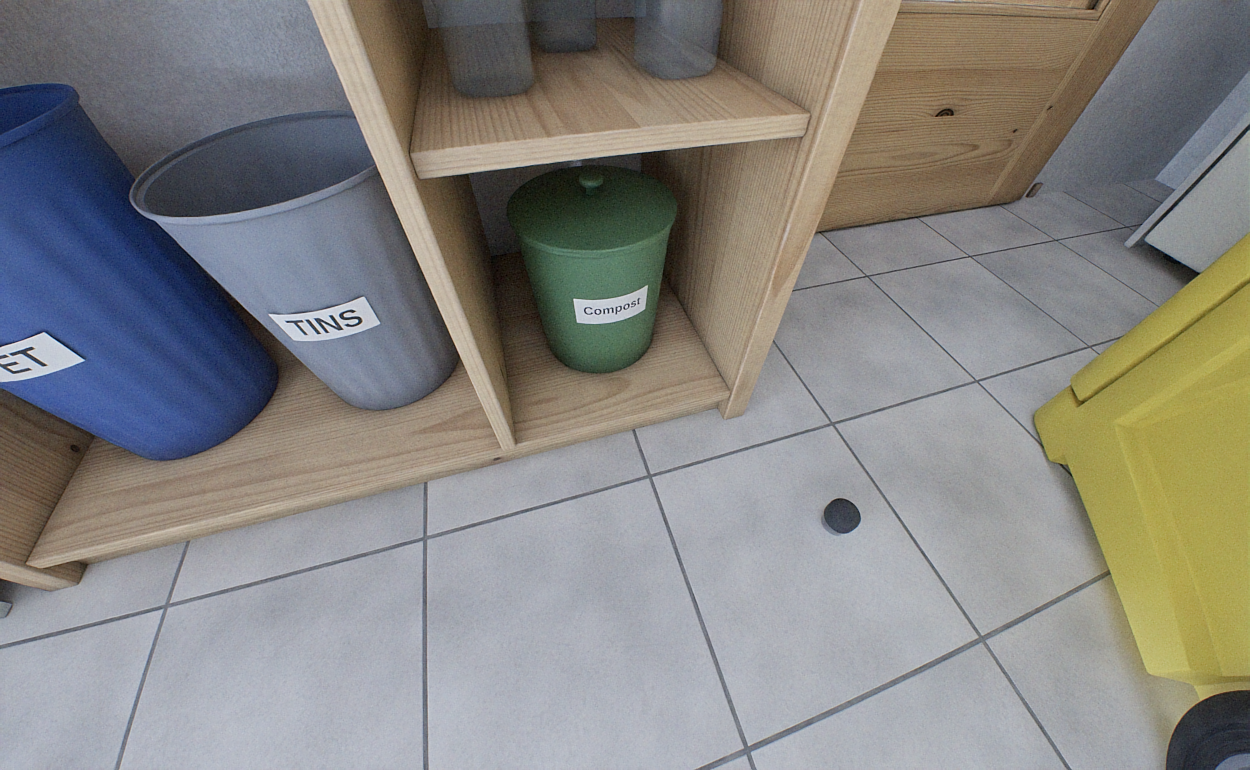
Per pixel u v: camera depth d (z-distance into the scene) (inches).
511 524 20.53
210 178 16.31
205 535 19.65
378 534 20.07
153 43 17.73
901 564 19.46
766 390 26.23
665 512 21.04
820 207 14.59
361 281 15.77
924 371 27.46
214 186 16.49
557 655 17.00
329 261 14.54
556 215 17.43
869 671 16.69
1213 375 15.91
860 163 33.57
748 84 14.24
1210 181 31.28
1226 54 37.16
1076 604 18.23
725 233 19.50
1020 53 29.99
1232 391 15.52
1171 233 34.36
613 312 19.57
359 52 7.99
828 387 26.45
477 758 14.82
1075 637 17.36
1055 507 21.30
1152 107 39.92
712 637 17.50
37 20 15.84
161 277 15.81
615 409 21.88
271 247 13.27
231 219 12.08
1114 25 30.23
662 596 18.52
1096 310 32.06
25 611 17.18
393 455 19.93
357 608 17.94
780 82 13.50
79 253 13.10
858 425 24.60
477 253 21.61
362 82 8.36
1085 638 17.33
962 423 24.77
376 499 21.22
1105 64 32.85
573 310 19.45
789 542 20.12
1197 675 14.29
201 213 15.95
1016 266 35.74
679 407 22.36
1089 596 18.44
